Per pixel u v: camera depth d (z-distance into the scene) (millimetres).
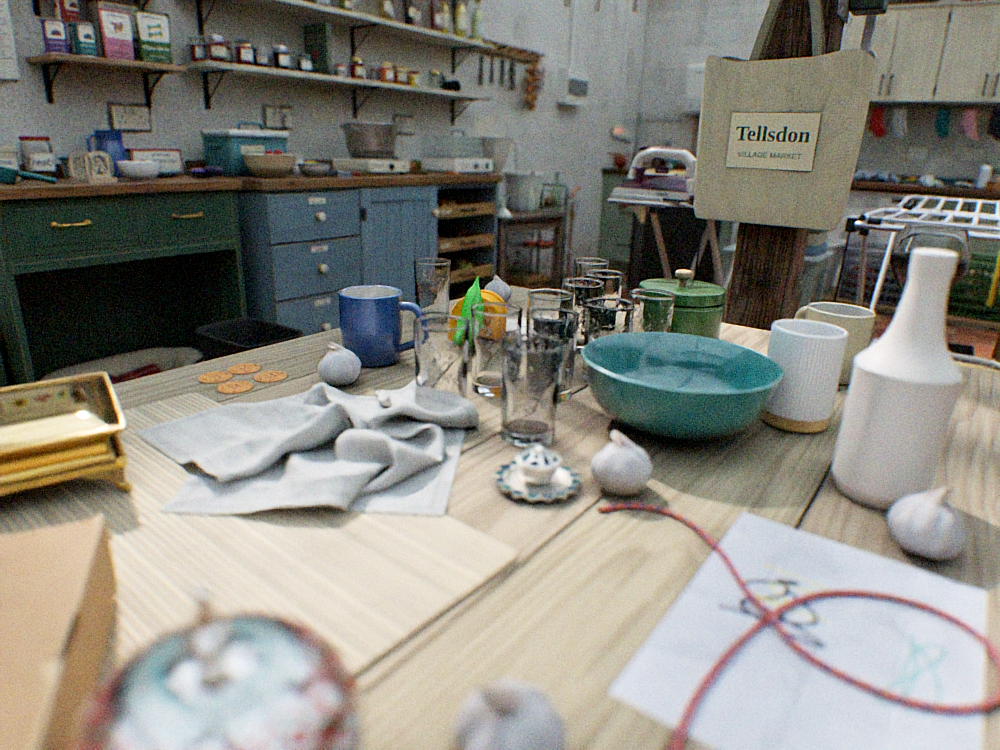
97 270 2545
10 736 242
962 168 4635
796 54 1209
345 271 2886
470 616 401
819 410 669
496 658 368
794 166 1198
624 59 5522
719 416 588
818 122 1156
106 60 2225
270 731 206
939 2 4229
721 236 5241
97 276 2550
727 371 724
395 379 804
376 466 542
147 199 2185
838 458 558
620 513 521
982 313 3052
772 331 683
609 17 5216
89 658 322
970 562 466
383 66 3489
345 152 3417
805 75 1154
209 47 2555
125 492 520
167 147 2673
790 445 653
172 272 2794
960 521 458
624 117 5786
